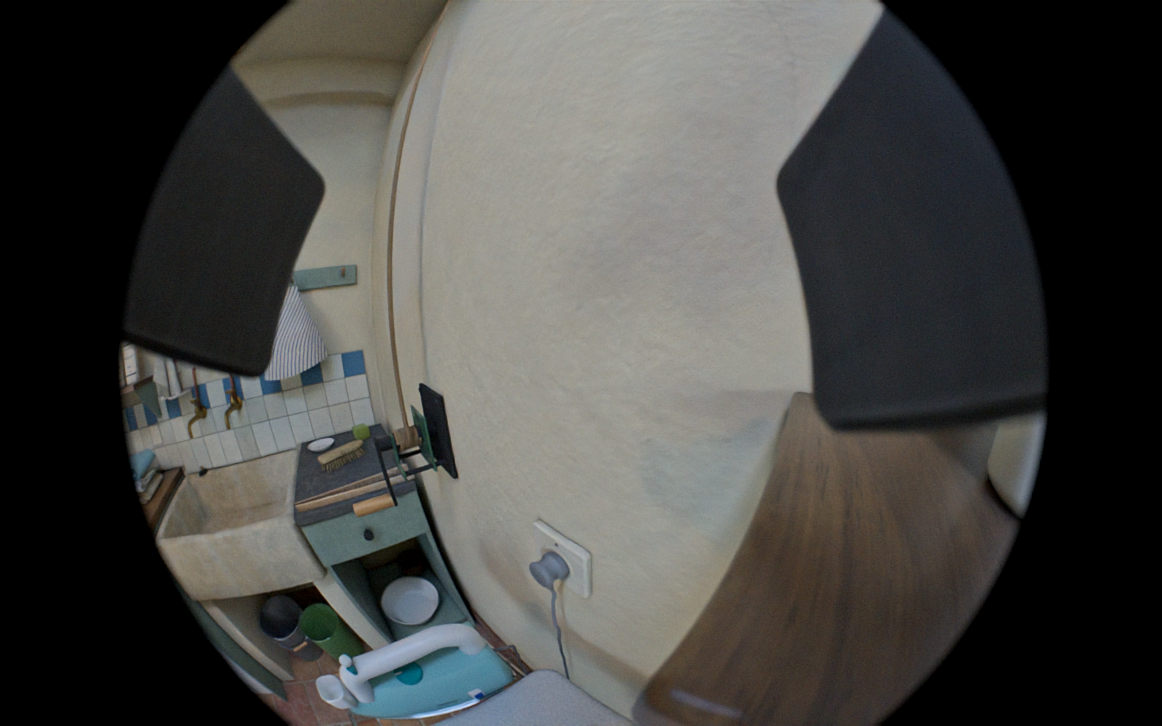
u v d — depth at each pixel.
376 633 0.579
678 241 0.156
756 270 0.129
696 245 0.149
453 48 0.343
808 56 0.062
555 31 0.171
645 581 0.215
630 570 0.226
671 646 0.203
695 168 0.137
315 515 0.467
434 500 0.714
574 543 0.271
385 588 0.844
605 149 0.174
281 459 0.679
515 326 0.276
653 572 0.207
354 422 0.980
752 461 0.145
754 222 0.124
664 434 0.184
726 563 0.160
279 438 0.701
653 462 0.193
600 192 0.185
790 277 0.118
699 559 0.175
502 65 0.236
